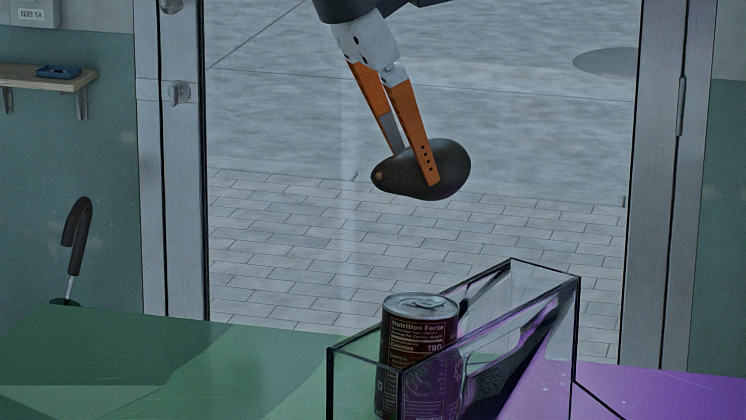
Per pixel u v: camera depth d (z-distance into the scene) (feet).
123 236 10.274
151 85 9.908
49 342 7.275
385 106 5.441
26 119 10.187
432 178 5.328
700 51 9.019
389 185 5.316
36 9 9.809
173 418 6.599
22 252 10.493
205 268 10.254
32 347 7.223
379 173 5.309
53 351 7.187
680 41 9.035
